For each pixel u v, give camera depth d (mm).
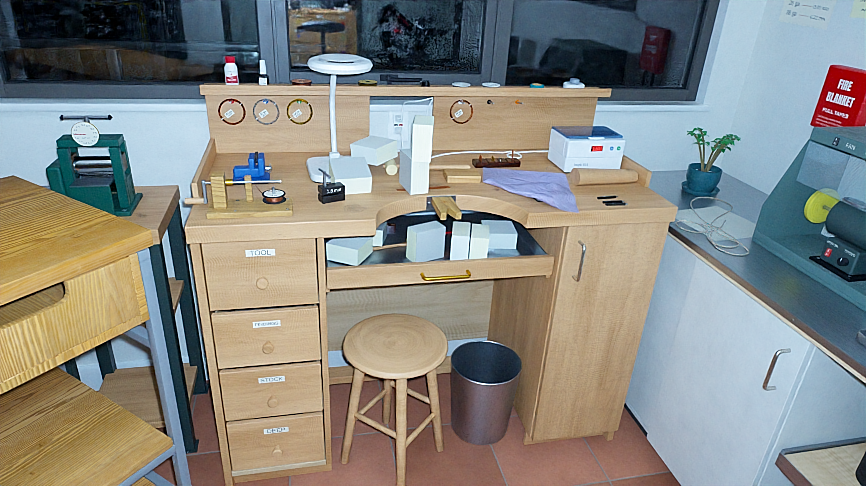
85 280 1043
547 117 2025
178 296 1860
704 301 1645
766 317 1425
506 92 1868
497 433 1990
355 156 1752
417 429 1810
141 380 2021
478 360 2101
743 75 2164
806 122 1918
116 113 1759
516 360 2011
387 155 1747
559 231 1649
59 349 1036
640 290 1752
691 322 1705
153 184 1875
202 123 1825
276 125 1838
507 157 1960
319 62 1446
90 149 1788
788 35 1971
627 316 1787
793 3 1943
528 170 1849
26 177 1783
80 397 1432
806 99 1914
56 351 1032
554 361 1803
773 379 1413
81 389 1458
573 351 1802
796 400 1383
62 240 1074
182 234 1895
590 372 1858
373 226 1451
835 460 1434
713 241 1676
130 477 1255
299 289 1524
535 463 1940
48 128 1737
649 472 1931
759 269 1530
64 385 1468
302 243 1468
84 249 1048
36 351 1001
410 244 1706
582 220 1578
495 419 1947
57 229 1114
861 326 1302
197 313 2109
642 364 2004
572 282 1683
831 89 1778
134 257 1119
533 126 2029
